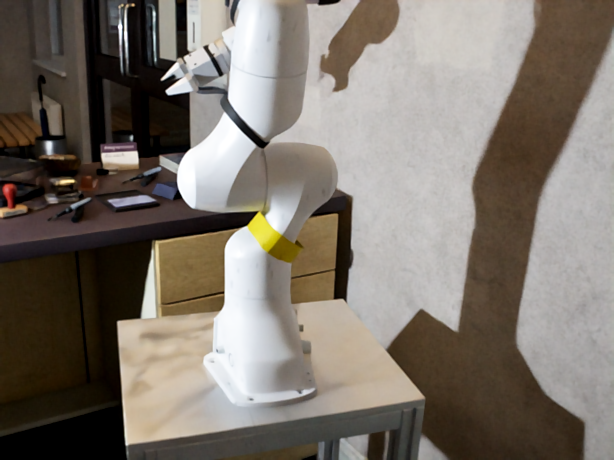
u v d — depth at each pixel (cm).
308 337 120.4
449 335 142.9
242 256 101.4
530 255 120.4
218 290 152.0
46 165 169.9
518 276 123.6
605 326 108.5
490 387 134.1
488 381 134.4
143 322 123.1
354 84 159.6
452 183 135.5
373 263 163.5
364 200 163.0
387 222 156.3
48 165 169.7
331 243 166.7
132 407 96.7
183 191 97.1
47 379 193.9
